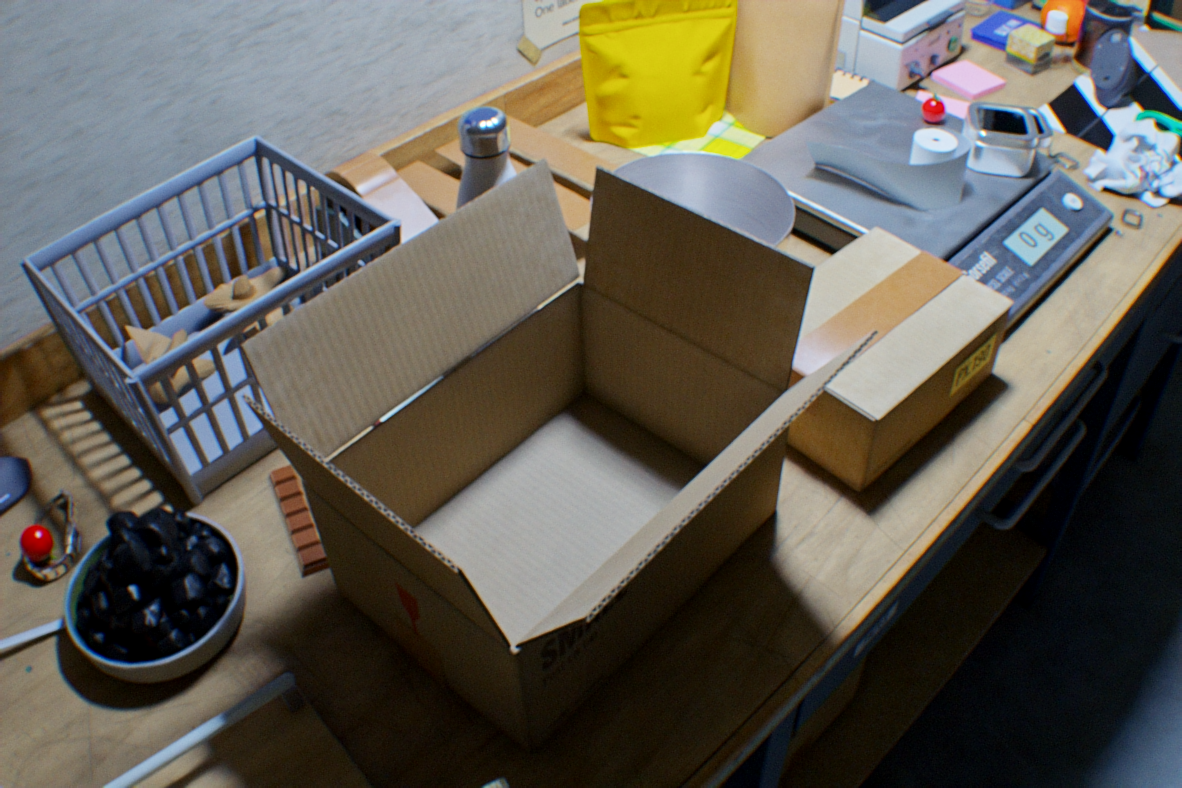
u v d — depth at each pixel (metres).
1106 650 1.780
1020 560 1.733
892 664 1.600
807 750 1.498
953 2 1.420
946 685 1.754
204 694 0.771
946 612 1.665
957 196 1.118
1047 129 1.251
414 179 1.198
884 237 1.021
